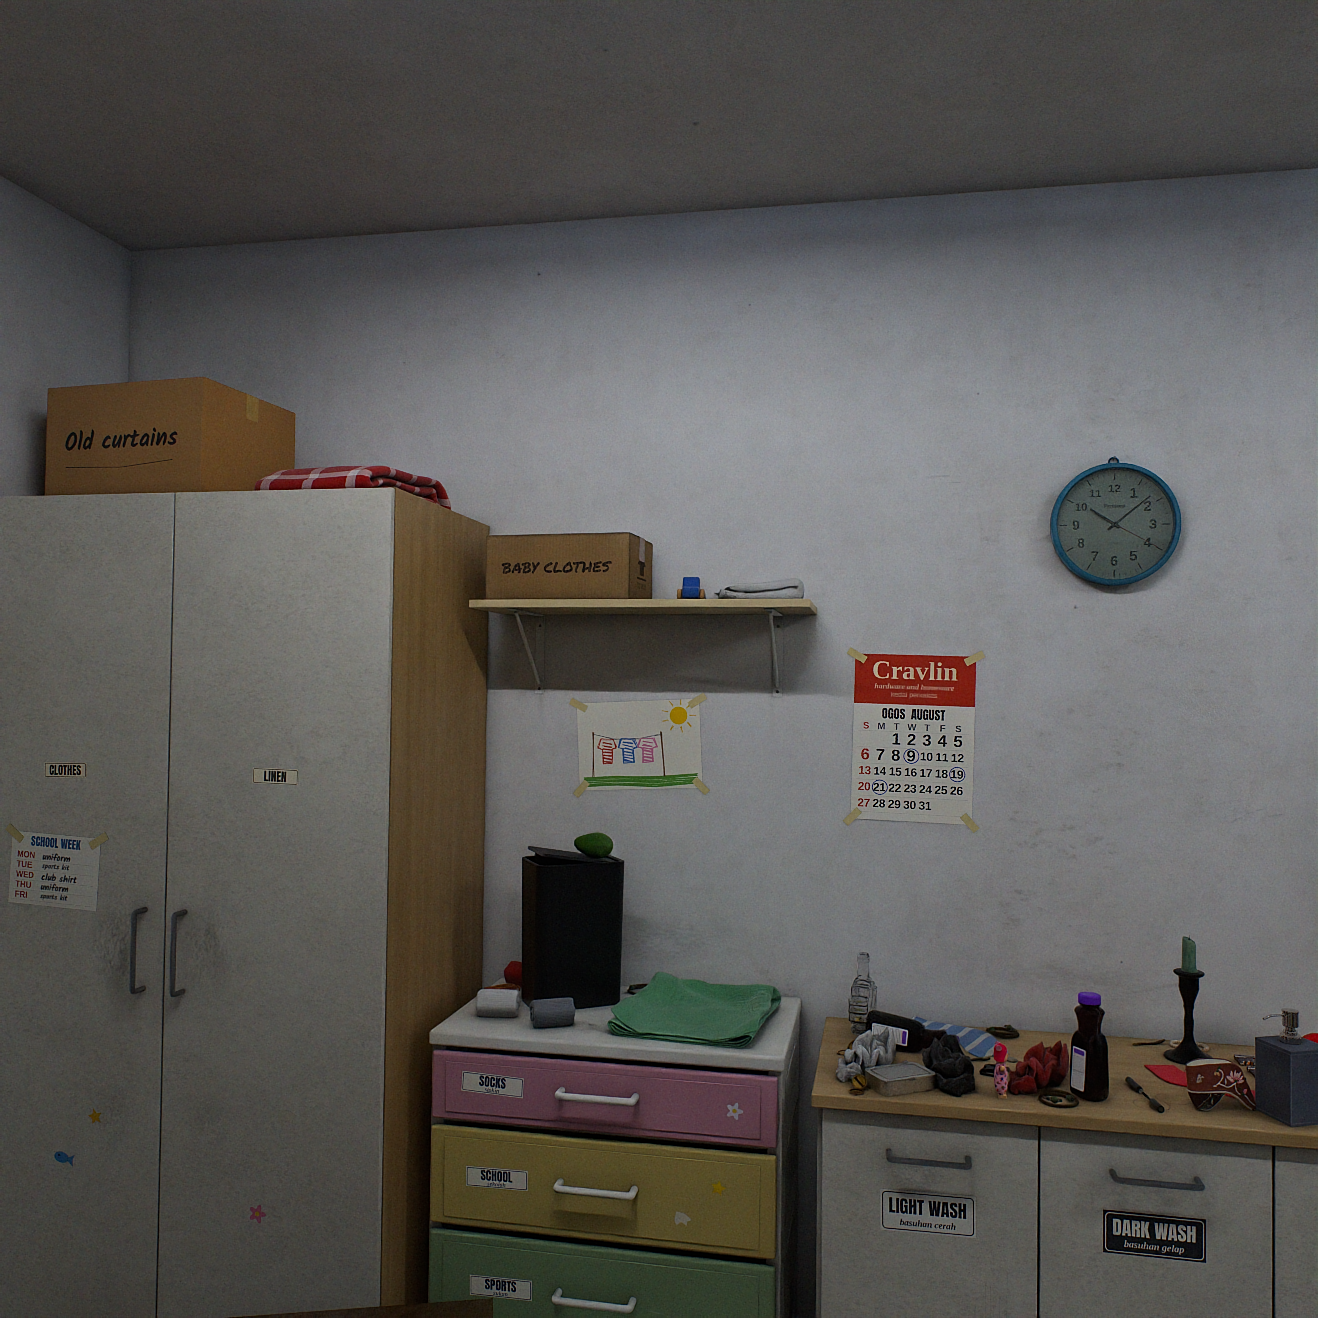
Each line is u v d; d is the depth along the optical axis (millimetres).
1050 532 2537
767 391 2684
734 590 2515
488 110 2261
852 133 2335
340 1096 2237
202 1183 2290
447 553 2530
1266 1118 2011
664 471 2728
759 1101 2182
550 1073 2264
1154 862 2491
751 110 2247
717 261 2715
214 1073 2291
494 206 2713
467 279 2838
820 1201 2133
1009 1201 2050
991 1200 2056
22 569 2408
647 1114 2224
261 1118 2269
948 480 2598
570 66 2096
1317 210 2460
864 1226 2098
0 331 2584
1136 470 2483
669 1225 2210
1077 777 2527
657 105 2233
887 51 2034
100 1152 2337
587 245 2780
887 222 2639
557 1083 2260
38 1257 2359
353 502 2263
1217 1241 1981
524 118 2291
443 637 2512
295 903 2266
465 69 2111
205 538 2325
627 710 2729
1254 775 2456
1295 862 2436
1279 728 2449
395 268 2877
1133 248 2532
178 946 2314
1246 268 2485
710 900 2680
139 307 3017
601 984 2516
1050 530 2535
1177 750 2488
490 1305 2138
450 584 2549
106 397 2535
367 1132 2224
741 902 2666
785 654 2660
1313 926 2426
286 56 2075
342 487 2377
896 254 2633
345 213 2764
